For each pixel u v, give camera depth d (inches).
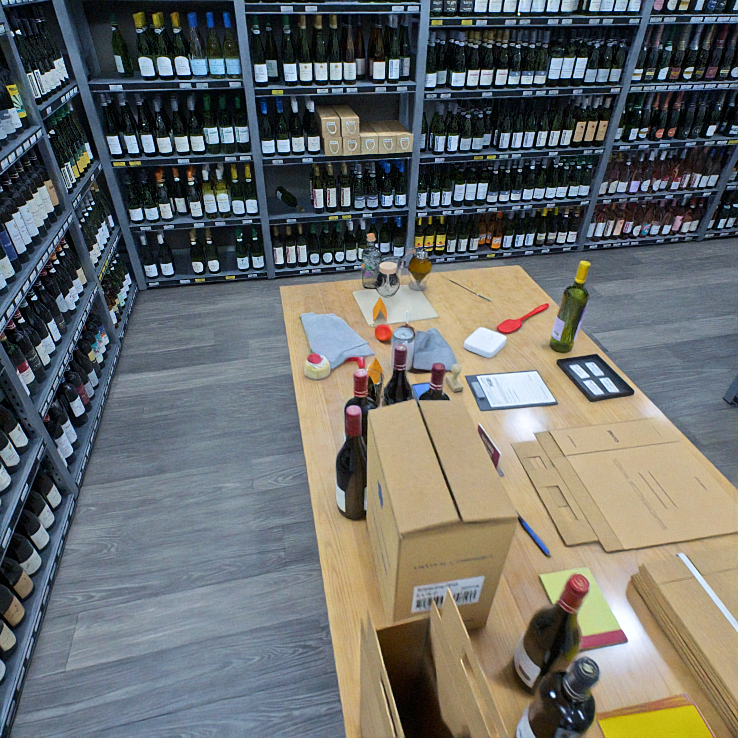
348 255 144.51
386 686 19.38
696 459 50.74
